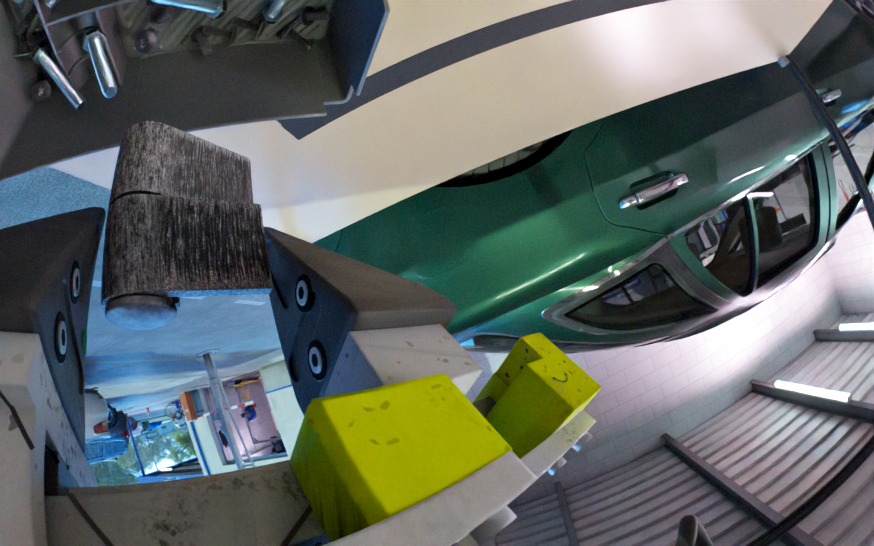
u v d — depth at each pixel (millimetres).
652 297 1989
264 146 292
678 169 764
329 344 60
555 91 374
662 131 778
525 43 280
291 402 9313
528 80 339
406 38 237
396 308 62
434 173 479
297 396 70
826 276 3001
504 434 73
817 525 868
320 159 349
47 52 89
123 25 118
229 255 74
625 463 3389
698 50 345
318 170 367
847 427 1333
